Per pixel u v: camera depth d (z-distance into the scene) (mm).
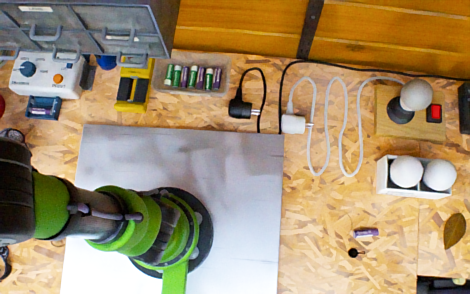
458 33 717
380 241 780
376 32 758
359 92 849
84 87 883
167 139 829
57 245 806
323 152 828
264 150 815
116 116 867
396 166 718
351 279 766
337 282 766
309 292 764
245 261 765
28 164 289
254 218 784
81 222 367
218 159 815
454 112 836
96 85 887
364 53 843
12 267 799
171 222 558
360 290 760
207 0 725
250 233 777
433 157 815
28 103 867
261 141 820
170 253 613
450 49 775
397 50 811
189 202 751
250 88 868
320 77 867
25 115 860
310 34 777
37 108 856
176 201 697
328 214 798
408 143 824
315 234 790
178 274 679
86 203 365
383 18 709
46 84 838
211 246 765
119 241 444
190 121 856
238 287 754
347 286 763
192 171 811
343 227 790
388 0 657
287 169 823
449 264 762
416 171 701
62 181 370
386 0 658
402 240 779
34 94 869
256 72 876
